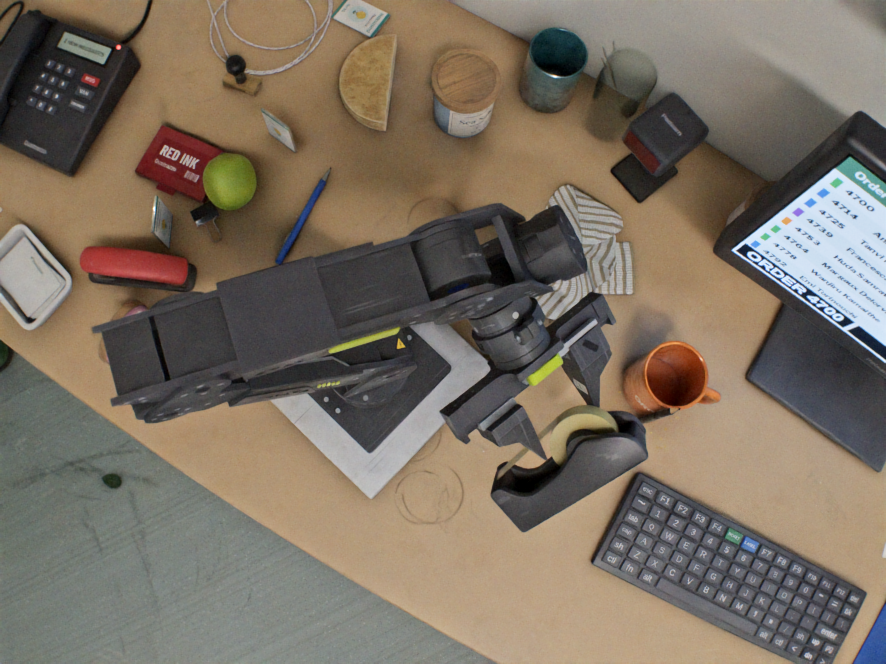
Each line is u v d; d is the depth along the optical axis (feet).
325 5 3.422
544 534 2.982
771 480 3.064
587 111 3.365
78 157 3.145
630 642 2.906
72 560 5.133
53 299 3.033
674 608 2.940
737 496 3.044
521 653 2.881
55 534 5.164
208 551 5.210
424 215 3.227
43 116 3.131
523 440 2.283
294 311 1.806
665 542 2.946
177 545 5.205
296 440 3.014
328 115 3.304
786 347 3.137
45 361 3.025
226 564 5.198
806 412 3.083
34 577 5.085
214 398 2.000
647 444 3.073
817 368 3.125
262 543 5.242
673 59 2.997
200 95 3.301
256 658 5.070
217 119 3.279
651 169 2.821
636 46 3.056
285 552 5.238
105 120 3.223
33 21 3.040
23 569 5.091
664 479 3.047
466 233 1.939
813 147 2.960
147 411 1.860
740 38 2.656
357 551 2.937
